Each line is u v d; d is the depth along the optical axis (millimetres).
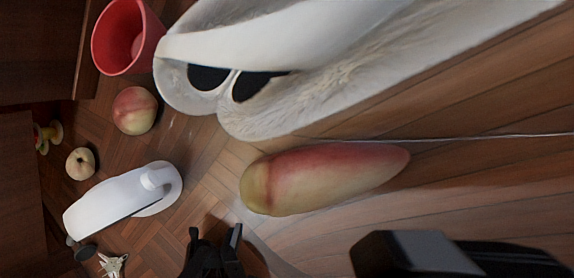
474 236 127
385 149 112
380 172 111
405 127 125
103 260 618
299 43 84
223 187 239
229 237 142
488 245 78
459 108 119
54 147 622
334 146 119
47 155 682
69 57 304
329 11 79
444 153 123
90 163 447
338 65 102
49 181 745
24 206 499
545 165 116
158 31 180
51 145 633
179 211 327
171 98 203
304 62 91
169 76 179
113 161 428
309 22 80
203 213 285
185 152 276
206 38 95
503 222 123
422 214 131
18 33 236
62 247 786
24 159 434
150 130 316
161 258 404
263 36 84
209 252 139
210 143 233
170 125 278
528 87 113
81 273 747
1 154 402
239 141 193
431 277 72
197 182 277
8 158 414
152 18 167
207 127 226
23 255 584
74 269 729
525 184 118
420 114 123
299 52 86
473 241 80
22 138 406
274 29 82
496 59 114
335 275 160
